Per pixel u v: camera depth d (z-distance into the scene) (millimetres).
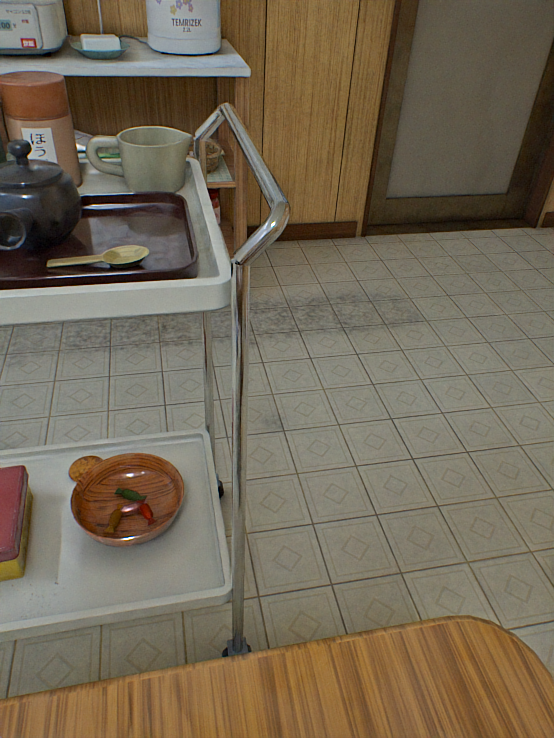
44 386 1603
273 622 1092
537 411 1611
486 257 2364
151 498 1034
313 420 1541
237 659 309
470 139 2417
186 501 1046
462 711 293
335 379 1685
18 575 908
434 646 319
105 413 1527
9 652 1027
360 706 293
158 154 722
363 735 282
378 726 286
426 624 329
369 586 1160
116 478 1051
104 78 1892
